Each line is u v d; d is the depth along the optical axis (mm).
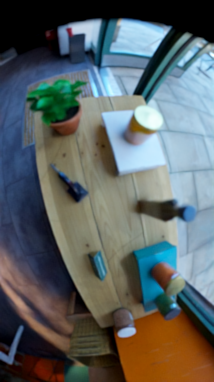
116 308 470
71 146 341
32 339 999
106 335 485
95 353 347
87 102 315
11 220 762
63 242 386
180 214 209
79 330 542
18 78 418
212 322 268
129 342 379
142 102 344
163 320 462
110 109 334
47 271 874
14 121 608
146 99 374
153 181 403
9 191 724
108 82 673
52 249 855
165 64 142
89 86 659
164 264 358
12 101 530
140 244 432
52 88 127
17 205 756
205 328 271
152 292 399
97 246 407
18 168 711
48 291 904
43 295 903
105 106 329
